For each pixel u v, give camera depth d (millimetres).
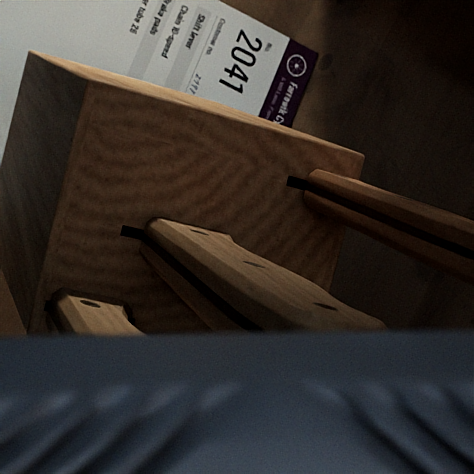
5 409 83
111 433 81
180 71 633
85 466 82
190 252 322
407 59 666
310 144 387
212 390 85
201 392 84
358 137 661
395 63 665
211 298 297
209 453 80
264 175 384
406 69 666
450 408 84
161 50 630
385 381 85
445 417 83
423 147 671
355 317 267
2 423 82
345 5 656
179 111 371
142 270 376
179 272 326
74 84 384
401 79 666
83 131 362
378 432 84
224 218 382
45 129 431
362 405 83
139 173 370
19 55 611
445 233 302
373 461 79
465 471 80
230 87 640
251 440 80
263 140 382
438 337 93
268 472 79
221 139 377
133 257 374
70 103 383
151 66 629
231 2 639
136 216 372
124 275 374
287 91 648
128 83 431
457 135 676
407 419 84
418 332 93
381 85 663
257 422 82
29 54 555
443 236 302
